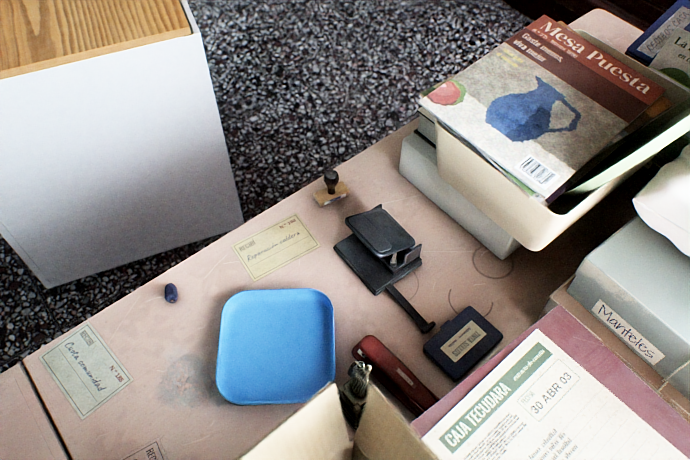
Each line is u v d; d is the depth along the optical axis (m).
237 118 2.218
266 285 0.944
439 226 1.011
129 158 1.509
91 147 1.436
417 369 0.861
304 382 0.848
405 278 0.950
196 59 1.355
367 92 2.300
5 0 1.337
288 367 0.861
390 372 0.814
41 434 0.809
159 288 0.941
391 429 0.495
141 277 1.815
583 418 0.670
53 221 1.579
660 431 0.664
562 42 0.873
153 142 1.498
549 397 0.684
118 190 1.582
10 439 0.806
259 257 0.974
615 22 1.339
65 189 1.508
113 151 1.472
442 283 0.945
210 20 2.568
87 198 1.562
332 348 0.871
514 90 0.813
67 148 1.411
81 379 0.853
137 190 1.609
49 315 1.741
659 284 0.730
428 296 0.931
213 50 2.450
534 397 0.684
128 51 1.273
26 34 1.267
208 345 0.884
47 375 0.858
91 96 1.325
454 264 0.966
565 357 0.713
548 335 0.731
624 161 0.677
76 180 1.499
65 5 1.328
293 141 2.149
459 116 0.782
